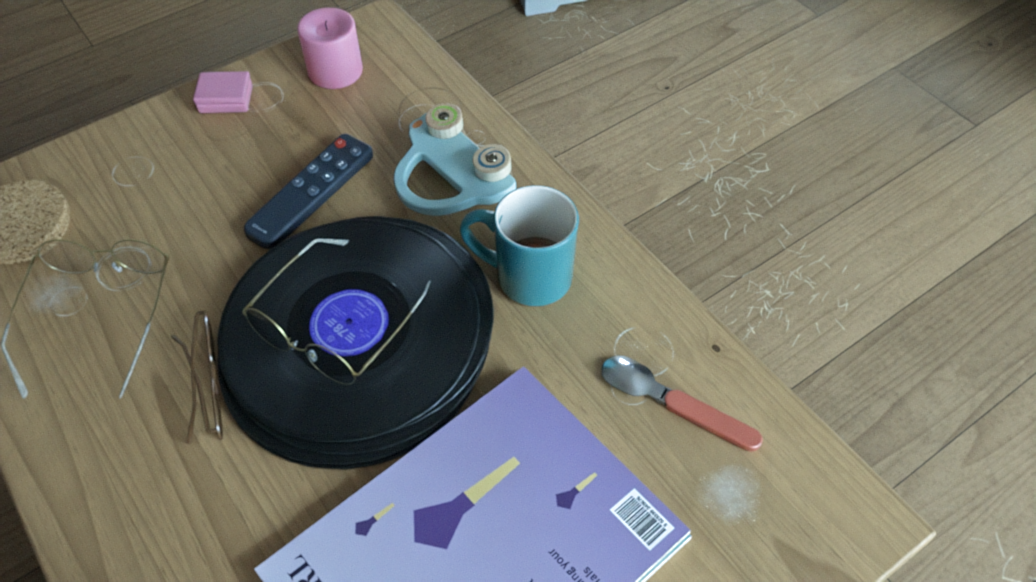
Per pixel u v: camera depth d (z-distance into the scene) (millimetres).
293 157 1047
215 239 978
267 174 1032
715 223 1532
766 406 859
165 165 1040
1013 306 1433
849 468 823
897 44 1790
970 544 1213
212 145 1058
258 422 840
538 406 840
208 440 842
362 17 1190
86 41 1808
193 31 1824
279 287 917
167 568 773
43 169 1038
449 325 889
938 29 1816
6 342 904
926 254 1492
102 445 839
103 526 795
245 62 1140
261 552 781
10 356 895
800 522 794
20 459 832
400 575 751
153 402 865
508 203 891
